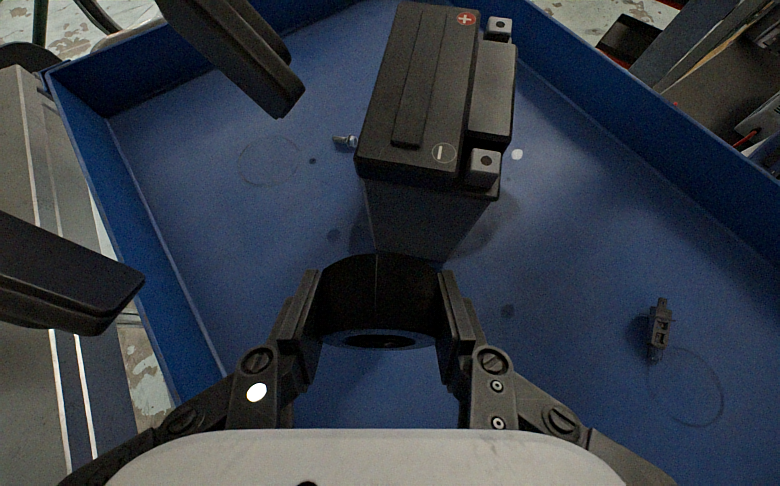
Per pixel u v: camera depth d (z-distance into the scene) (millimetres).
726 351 213
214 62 83
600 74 260
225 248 244
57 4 1618
